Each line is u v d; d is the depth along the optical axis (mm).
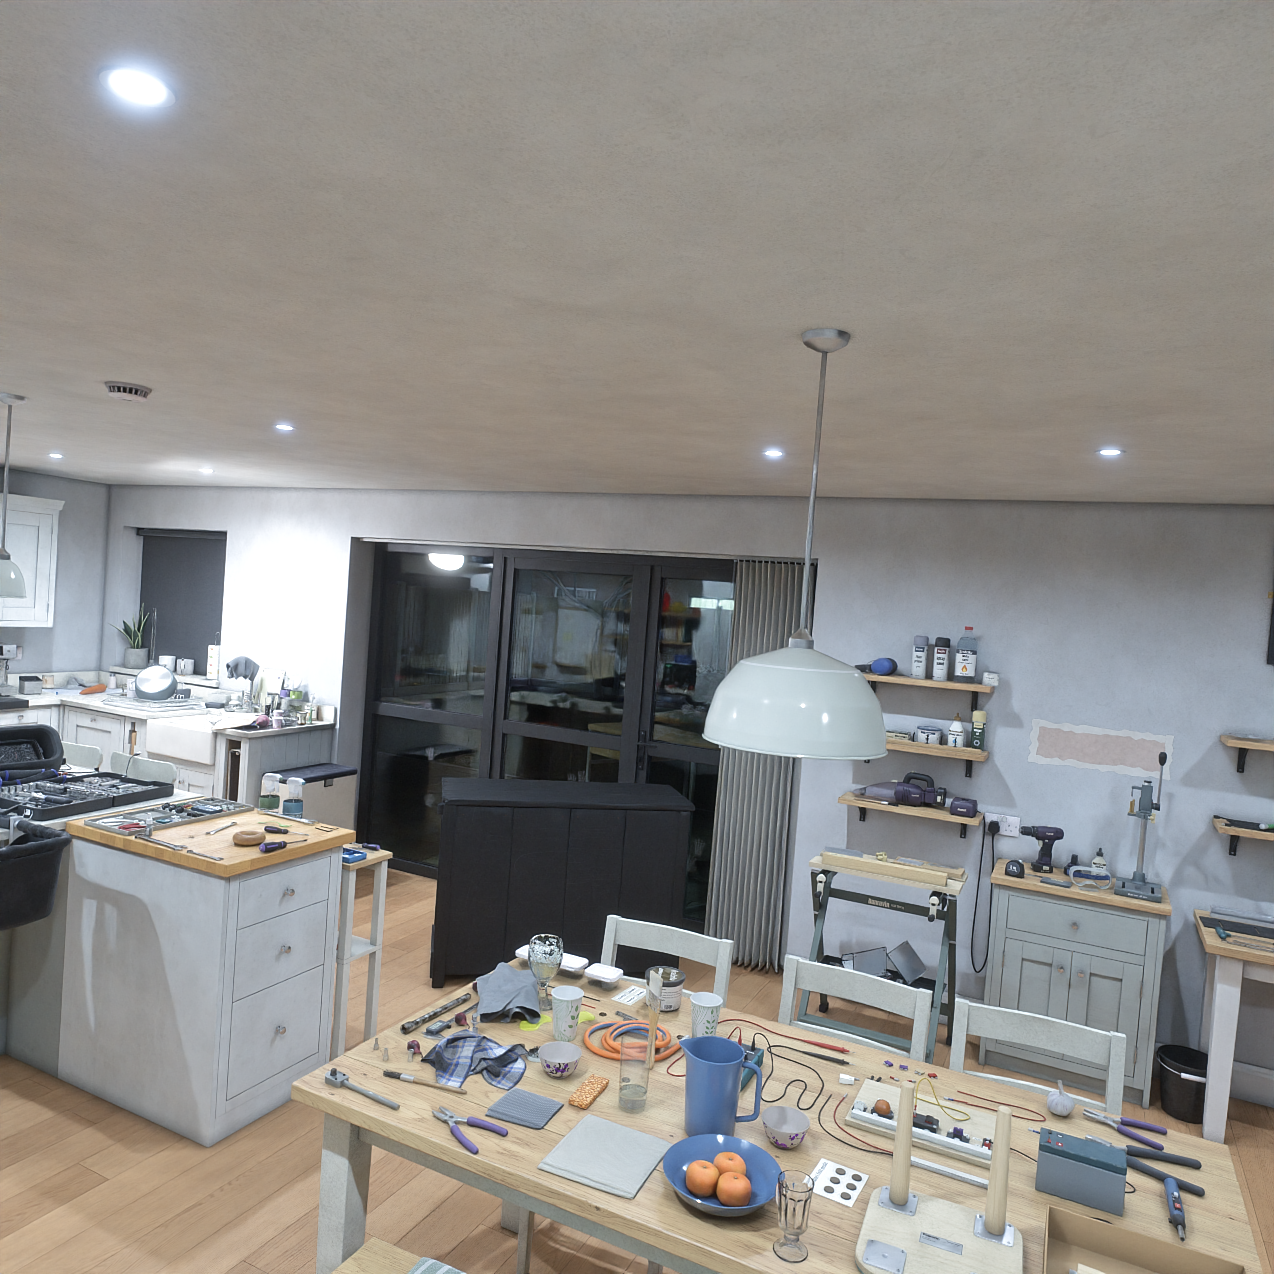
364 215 1477
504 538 5330
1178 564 3868
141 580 6918
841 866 3880
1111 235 1346
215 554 6574
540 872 4307
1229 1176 1880
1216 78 955
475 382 2601
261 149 1275
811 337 1899
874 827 4410
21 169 1400
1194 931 3839
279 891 3112
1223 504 3799
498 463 4197
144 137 1265
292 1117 3135
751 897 4711
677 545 4859
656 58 994
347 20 967
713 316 1856
